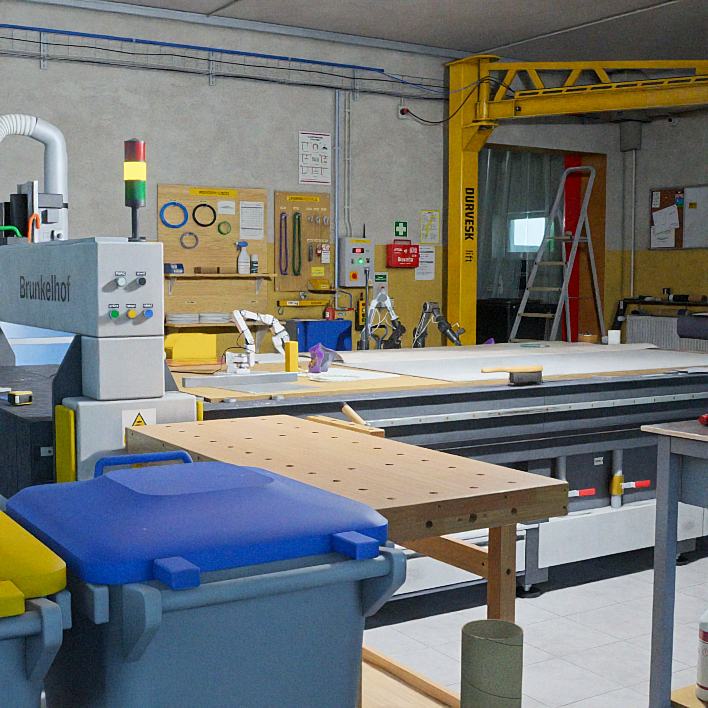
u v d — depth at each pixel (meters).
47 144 4.637
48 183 4.643
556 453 4.134
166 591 1.365
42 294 3.341
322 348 4.408
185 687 1.472
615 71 10.091
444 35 8.672
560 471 4.221
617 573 4.502
